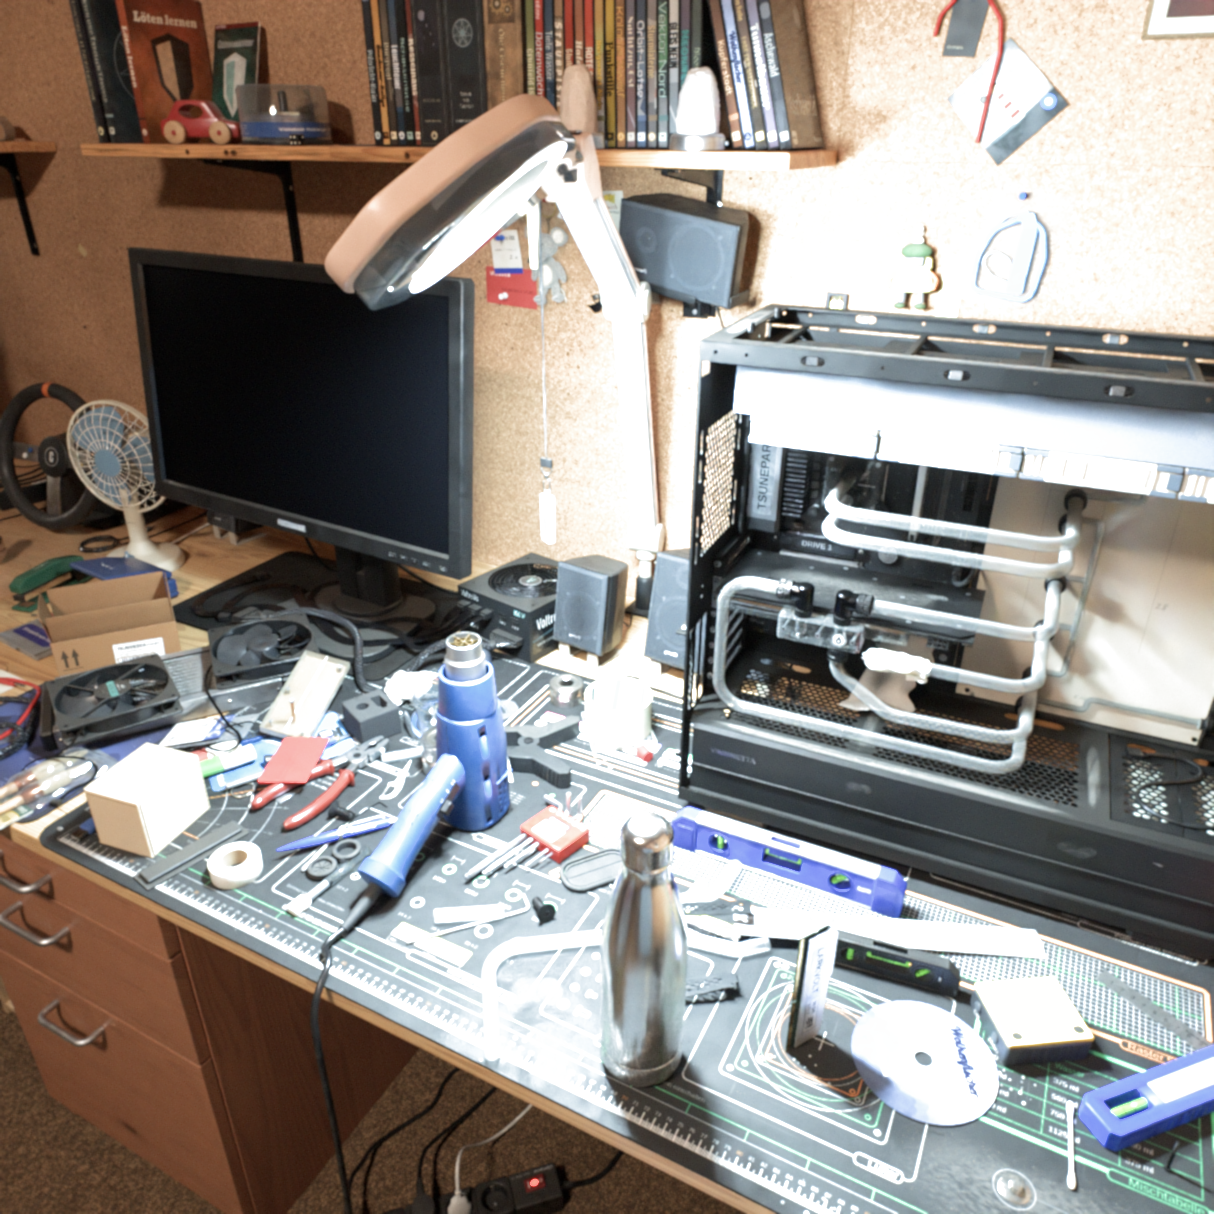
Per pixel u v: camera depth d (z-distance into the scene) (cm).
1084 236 110.3
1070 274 112.5
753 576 103.1
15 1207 141.1
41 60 176.0
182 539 182.4
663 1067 76.4
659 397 144.4
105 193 182.2
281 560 172.1
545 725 120.8
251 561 173.1
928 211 116.9
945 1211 68.8
